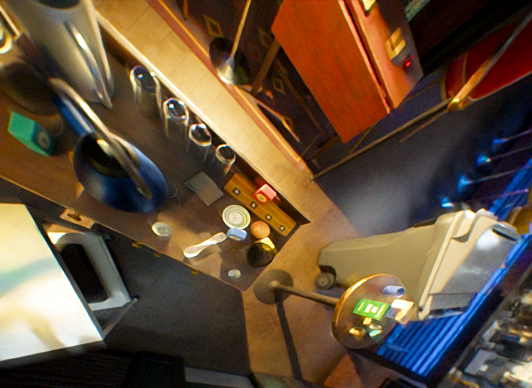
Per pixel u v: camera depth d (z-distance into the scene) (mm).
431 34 1222
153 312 1427
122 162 275
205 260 629
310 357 2463
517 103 2667
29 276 531
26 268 523
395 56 872
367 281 821
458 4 1088
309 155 1563
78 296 597
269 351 2099
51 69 357
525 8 2123
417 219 2515
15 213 482
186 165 523
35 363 958
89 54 292
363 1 725
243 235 590
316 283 2042
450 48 1208
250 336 1912
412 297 1136
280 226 697
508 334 3233
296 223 736
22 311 548
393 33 832
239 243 661
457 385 5685
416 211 2449
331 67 912
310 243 1865
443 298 1192
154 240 547
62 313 590
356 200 1946
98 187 373
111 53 398
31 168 405
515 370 3052
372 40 802
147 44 984
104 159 321
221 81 1160
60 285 566
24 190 961
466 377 4103
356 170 1824
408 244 1191
